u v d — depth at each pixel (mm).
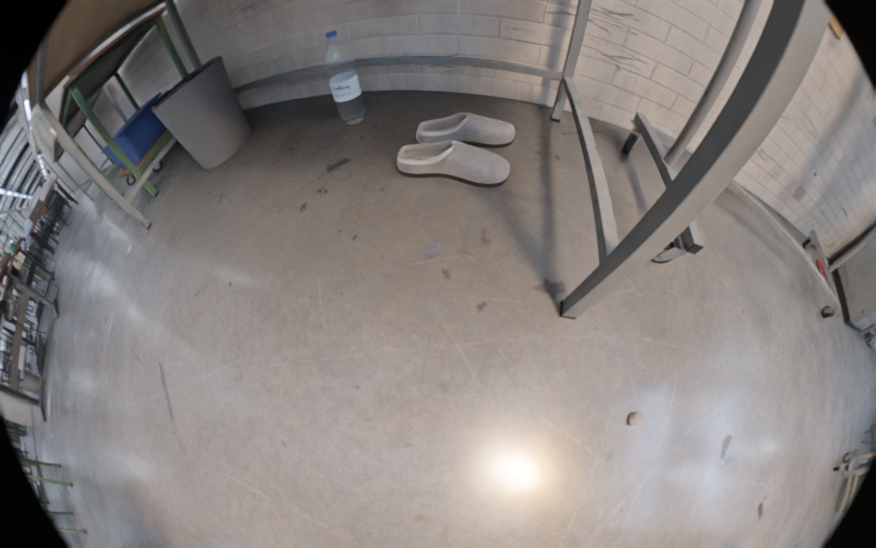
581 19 407
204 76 447
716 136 109
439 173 595
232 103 627
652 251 228
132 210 511
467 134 631
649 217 213
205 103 512
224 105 590
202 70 432
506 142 644
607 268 299
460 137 639
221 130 633
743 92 69
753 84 57
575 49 492
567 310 421
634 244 240
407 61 641
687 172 151
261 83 711
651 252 230
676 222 182
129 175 773
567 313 430
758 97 57
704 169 129
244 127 738
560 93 633
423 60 632
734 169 109
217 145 657
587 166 410
